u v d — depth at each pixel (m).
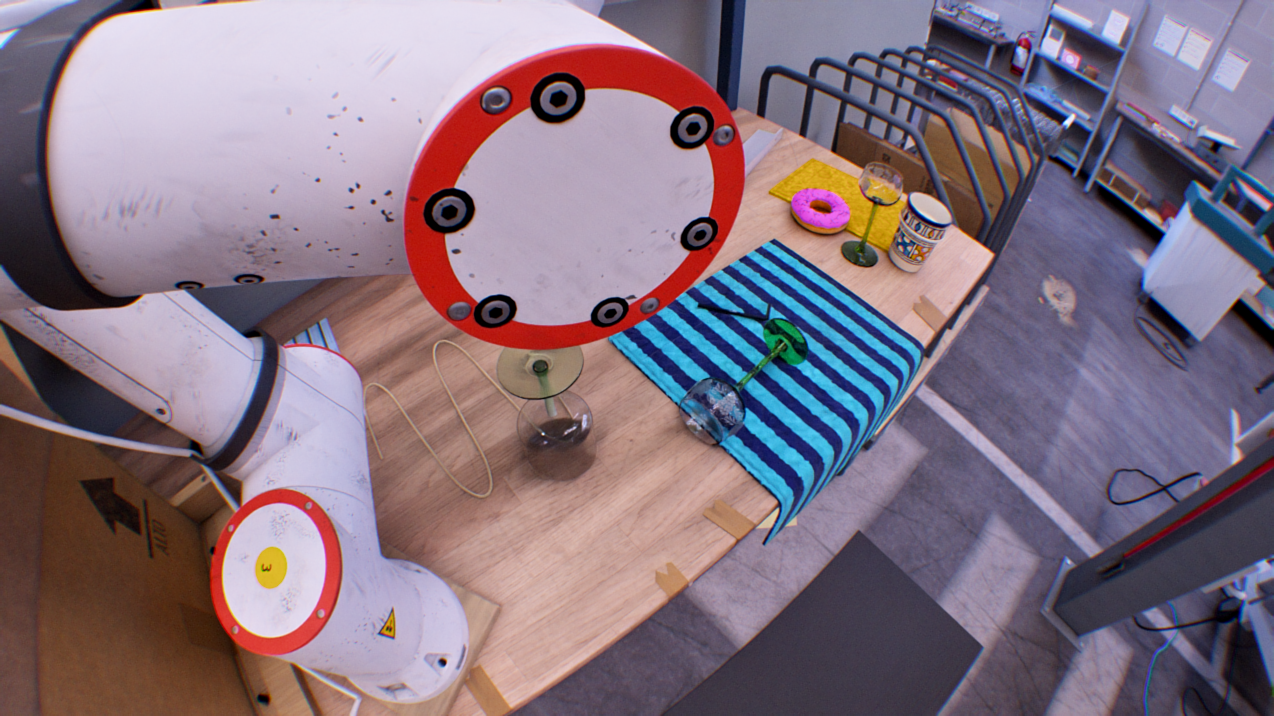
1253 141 1.625
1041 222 2.497
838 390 0.600
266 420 0.287
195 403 0.244
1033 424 1.570
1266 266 1.175
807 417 0.577
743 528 0.499
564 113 0.088
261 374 0.284
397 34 0.081
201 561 0.406
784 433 0.565
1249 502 0.483
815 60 1.186
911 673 1.076
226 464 0.271
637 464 0.549
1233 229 1.288
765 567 1.327
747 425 0.573
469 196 0.093
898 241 0.724
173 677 0.242
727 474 0.540
